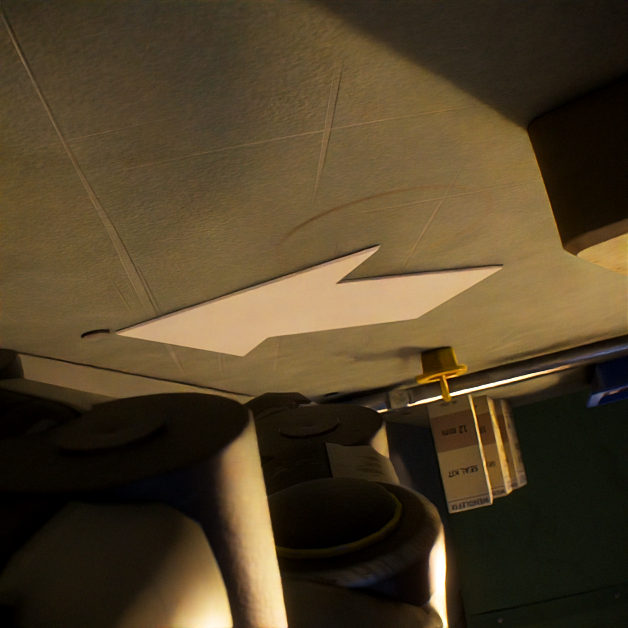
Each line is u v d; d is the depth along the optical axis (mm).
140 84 130
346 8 118
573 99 161
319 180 185
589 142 159
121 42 117
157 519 51
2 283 214
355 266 257
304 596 85
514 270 307
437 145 176
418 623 89
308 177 182
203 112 144
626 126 154
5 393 78
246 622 58
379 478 118
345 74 138
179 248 214
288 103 146
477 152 183
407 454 972
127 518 51
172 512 53
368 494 100
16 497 54
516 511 1232
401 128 164
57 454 60
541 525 1213
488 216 233
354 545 92
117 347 311
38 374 295
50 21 108
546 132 166
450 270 287
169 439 59
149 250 211
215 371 400
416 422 1032
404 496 104
